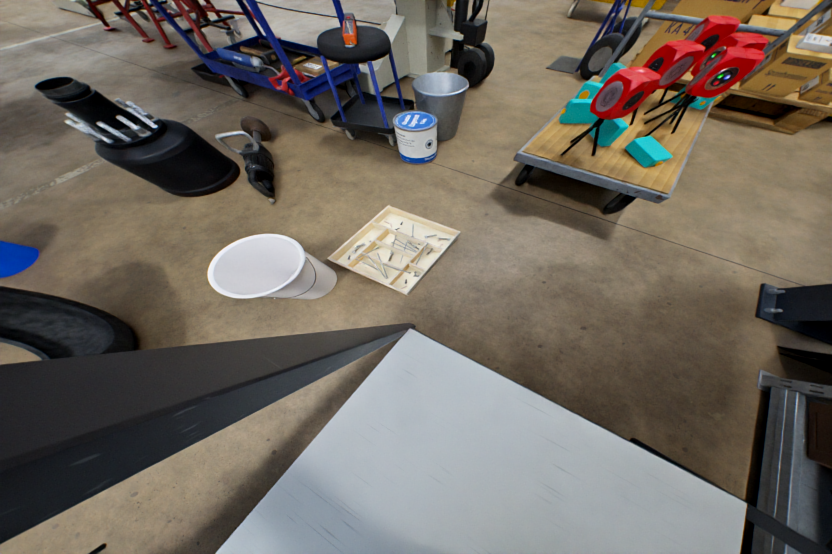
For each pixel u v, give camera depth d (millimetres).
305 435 593
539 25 1834
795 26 687
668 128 825
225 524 517
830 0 629
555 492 378
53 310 652
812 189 984
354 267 810
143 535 510
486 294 770
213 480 552
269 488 545
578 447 405
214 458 572
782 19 998
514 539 353
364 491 380
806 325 704
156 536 509
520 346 692
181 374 56
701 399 625
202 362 64
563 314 737
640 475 387
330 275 740
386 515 366
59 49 1682
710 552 345
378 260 770
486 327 719
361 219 923
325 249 858
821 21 1077
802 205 943
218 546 501
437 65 1430
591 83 818
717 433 589
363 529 359
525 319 730
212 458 572
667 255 836
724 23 663
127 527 516
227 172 992
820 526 463
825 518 468
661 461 395
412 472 391
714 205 946
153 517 523
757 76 1052
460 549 348
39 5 2126
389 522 362
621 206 819
